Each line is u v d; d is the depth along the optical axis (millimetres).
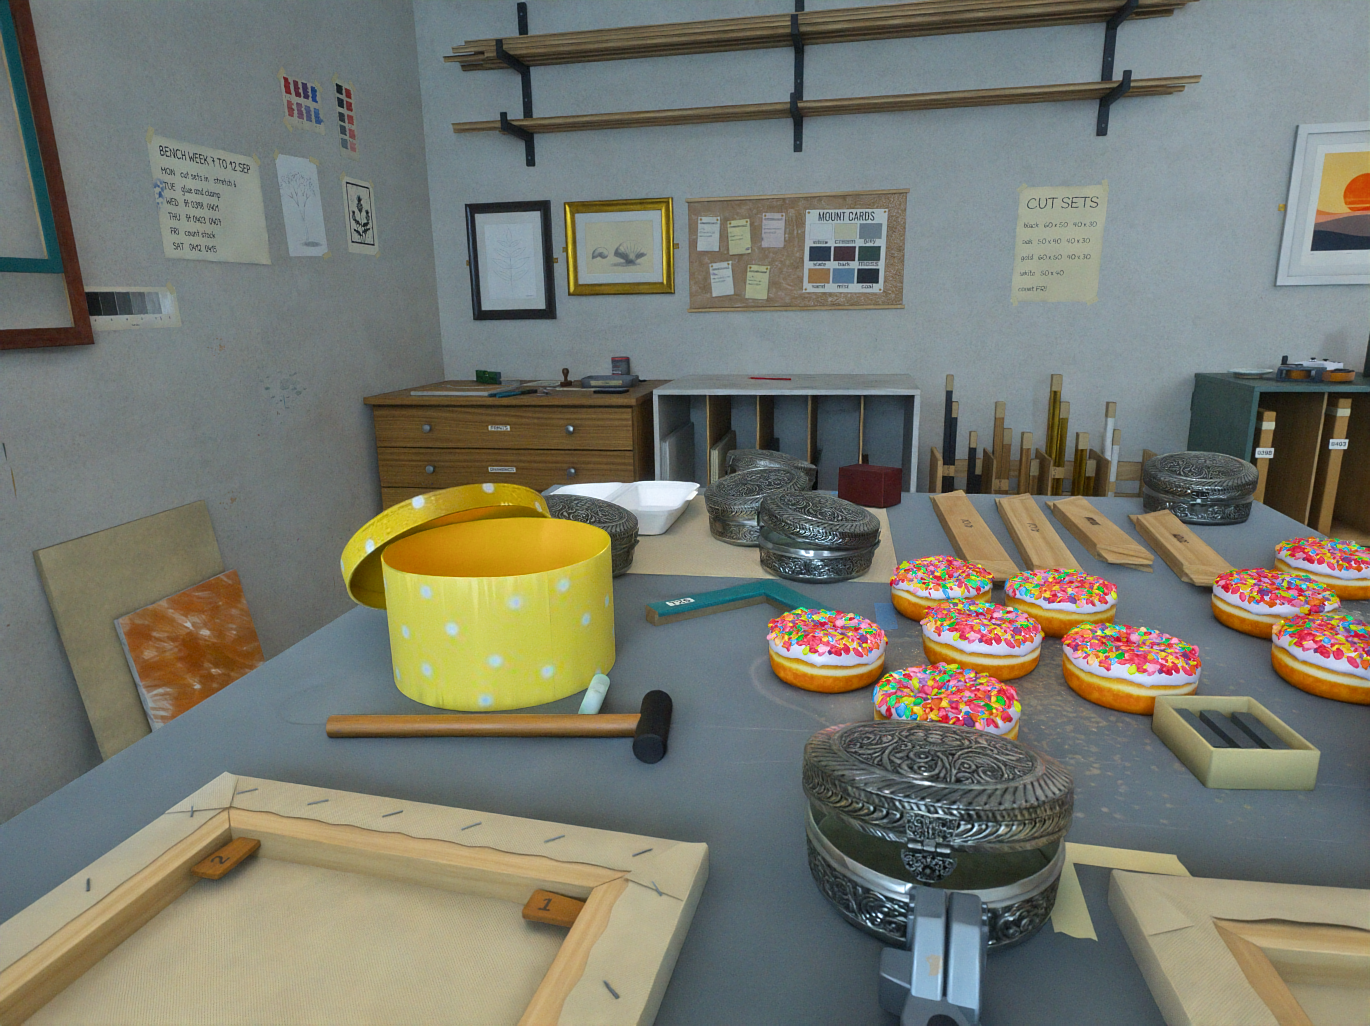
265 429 2606
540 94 3370
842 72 3142
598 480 3001
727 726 606
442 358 3707
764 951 396
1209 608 812
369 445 3168
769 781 536
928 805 374
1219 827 481
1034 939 400
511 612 619
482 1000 368
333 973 384
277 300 2643
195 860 448
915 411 2792
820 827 473
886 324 3321
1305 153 2910
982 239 3183
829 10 2925
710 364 3491
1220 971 354
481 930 410
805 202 3262
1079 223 3106
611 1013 340
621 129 3342
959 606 710
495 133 3440
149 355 2171
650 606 801
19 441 1840
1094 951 392
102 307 2028
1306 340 3055
